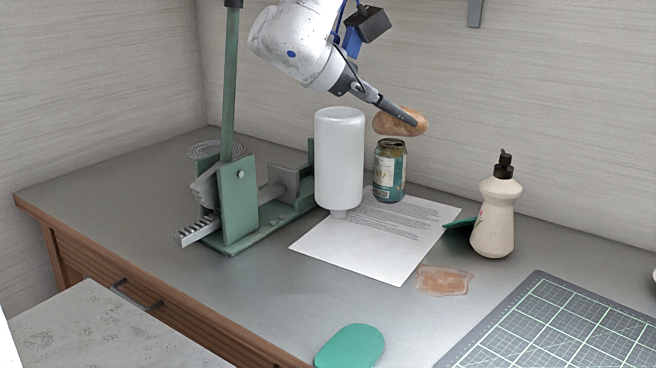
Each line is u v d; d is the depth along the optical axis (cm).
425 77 102.1
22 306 117.1
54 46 108.1
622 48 79.8
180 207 101.2
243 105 136.8
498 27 90.2
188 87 139.7
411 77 103.9
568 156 90.6
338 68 73.9
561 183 93.0
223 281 79.2
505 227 82.6
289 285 78.3
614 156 86.0
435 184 109.3
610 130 85.0
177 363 59.4
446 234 92.1
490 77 94.1
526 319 70.8
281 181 99.1
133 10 120.6
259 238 89.8
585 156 88.8
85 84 115.8
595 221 91.6
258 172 116.6
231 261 84.1
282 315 72.0
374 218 97.2
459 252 86.7
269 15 69.1
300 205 97.4
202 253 86.3
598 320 70.6
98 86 118.5
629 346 65.9
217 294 76.2
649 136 81.8
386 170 98.8
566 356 64.4
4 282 112.3
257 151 128.3
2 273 111.4
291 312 72.6
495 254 83.8
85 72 115.1
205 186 82.2
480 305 74.0
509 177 80.3
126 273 86.1
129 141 129.1
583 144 88.3
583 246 88.5
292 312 72.6
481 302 74.7
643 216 86.4
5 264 111.5
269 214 97.0
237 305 73.9
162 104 134.3
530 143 93.9
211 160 85.8
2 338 41.8
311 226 94.6
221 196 82.6
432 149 106.8
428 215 98.3
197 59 139.7
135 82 126.1
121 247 87.8
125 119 126.5
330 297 75.7
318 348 66.1
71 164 118.1
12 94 103.8
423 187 109.7
